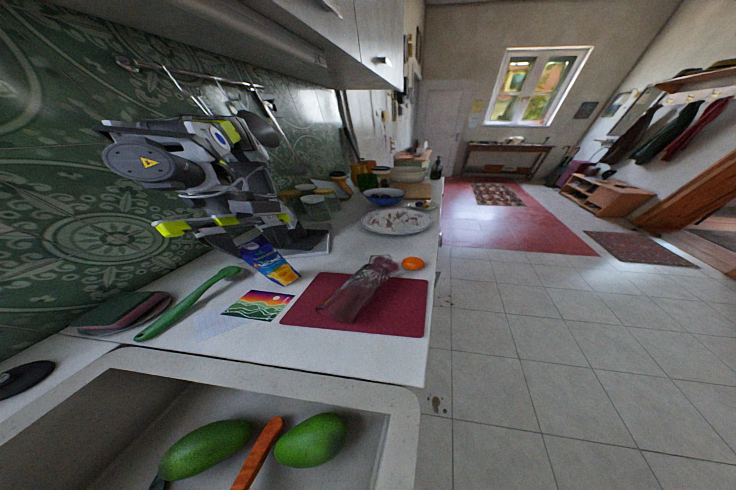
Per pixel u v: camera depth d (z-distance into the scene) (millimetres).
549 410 803
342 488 271
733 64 1600
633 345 1044
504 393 852
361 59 484
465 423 765
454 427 755
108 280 364
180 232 240
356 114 1136
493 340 1061
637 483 641
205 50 442
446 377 904
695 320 1183
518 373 921
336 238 587
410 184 1062
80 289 336
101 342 305
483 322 1157
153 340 309
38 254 294
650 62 2515
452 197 3122
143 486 271
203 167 244
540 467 669
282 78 650
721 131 1747
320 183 785
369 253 521
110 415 279
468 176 4389
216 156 252
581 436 737
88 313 319
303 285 416
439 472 657
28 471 223
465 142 3853
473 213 2569
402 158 2325
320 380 260
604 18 2436
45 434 231
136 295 353
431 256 512
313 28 314
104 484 272
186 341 308
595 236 2057
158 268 430
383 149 1761
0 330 276
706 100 1874
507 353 1001
